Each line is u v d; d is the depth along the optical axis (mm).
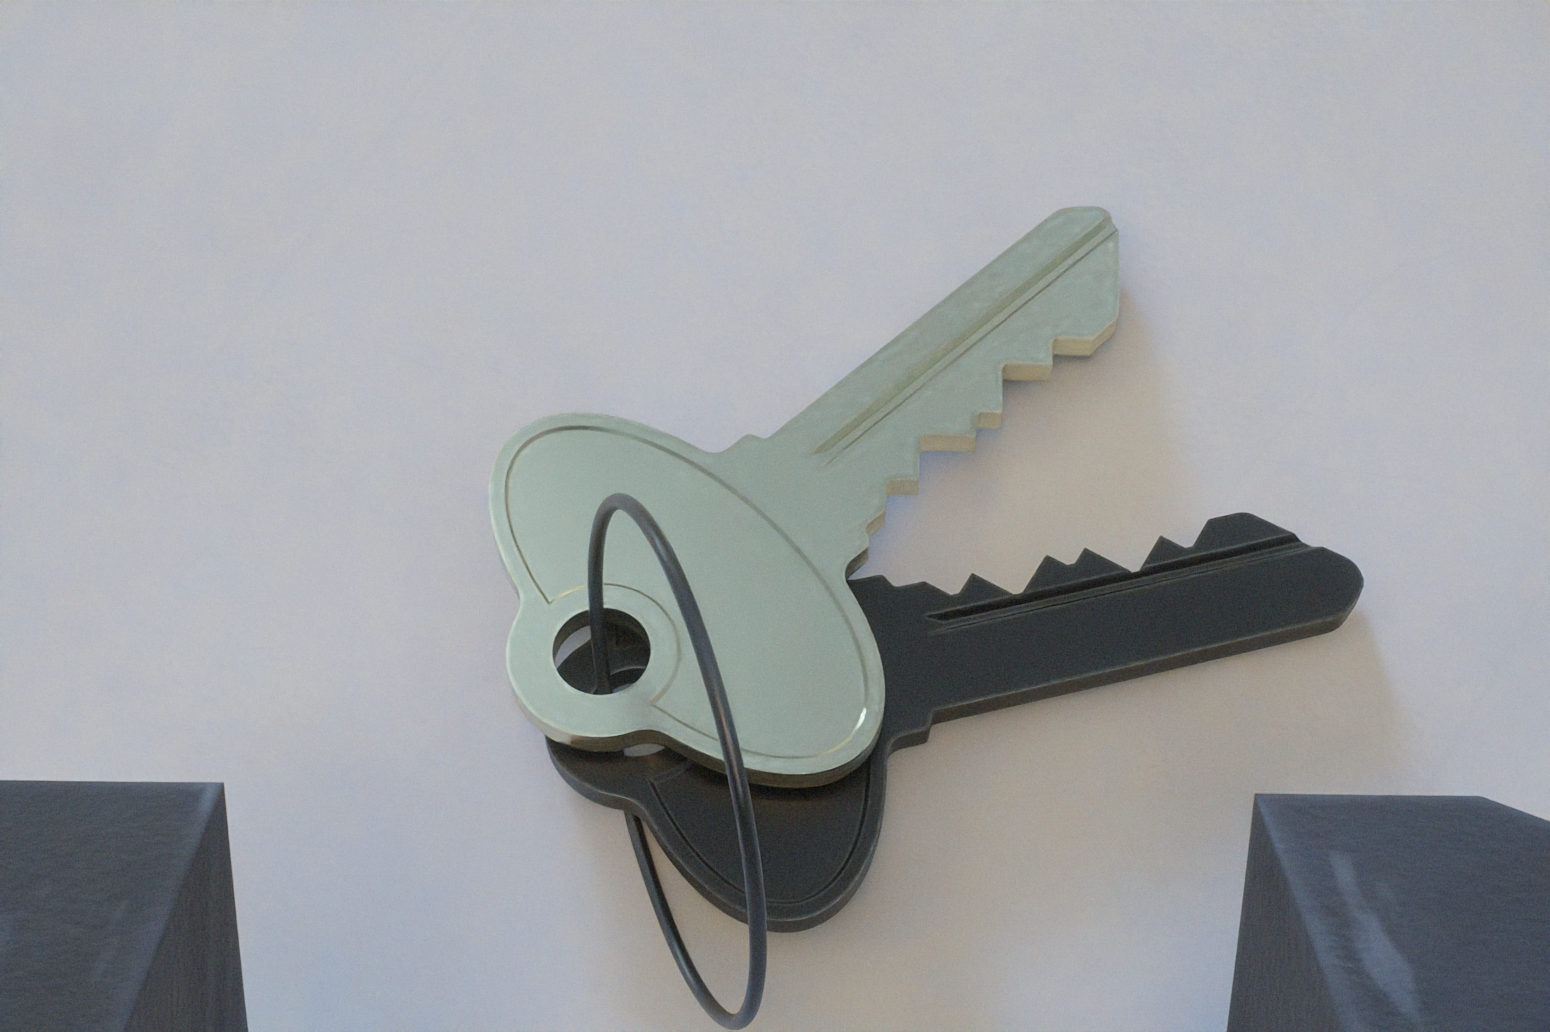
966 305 160
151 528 158
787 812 146
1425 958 91
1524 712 152
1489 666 153
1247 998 104
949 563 157
